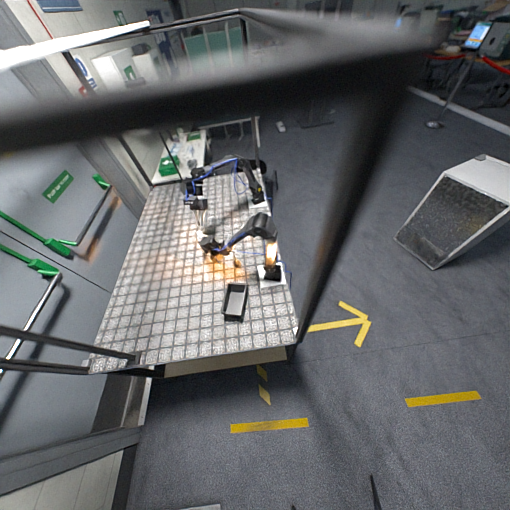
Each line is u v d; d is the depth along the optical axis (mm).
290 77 118
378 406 1352
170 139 2778
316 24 202
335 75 125
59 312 1154
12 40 1035
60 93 126
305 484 1178
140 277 1174
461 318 1623
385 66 121
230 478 1229
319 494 1149
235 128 4620
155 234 1391
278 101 128
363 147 160
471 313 1637
